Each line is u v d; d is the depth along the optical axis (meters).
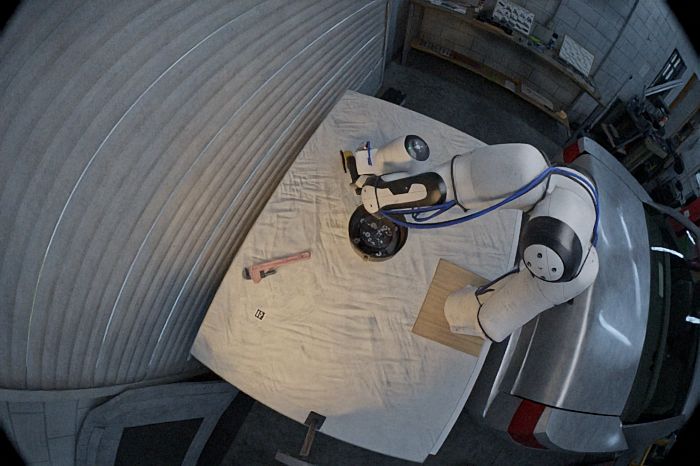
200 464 1.125
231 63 0.687
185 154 0.720
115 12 0.226
